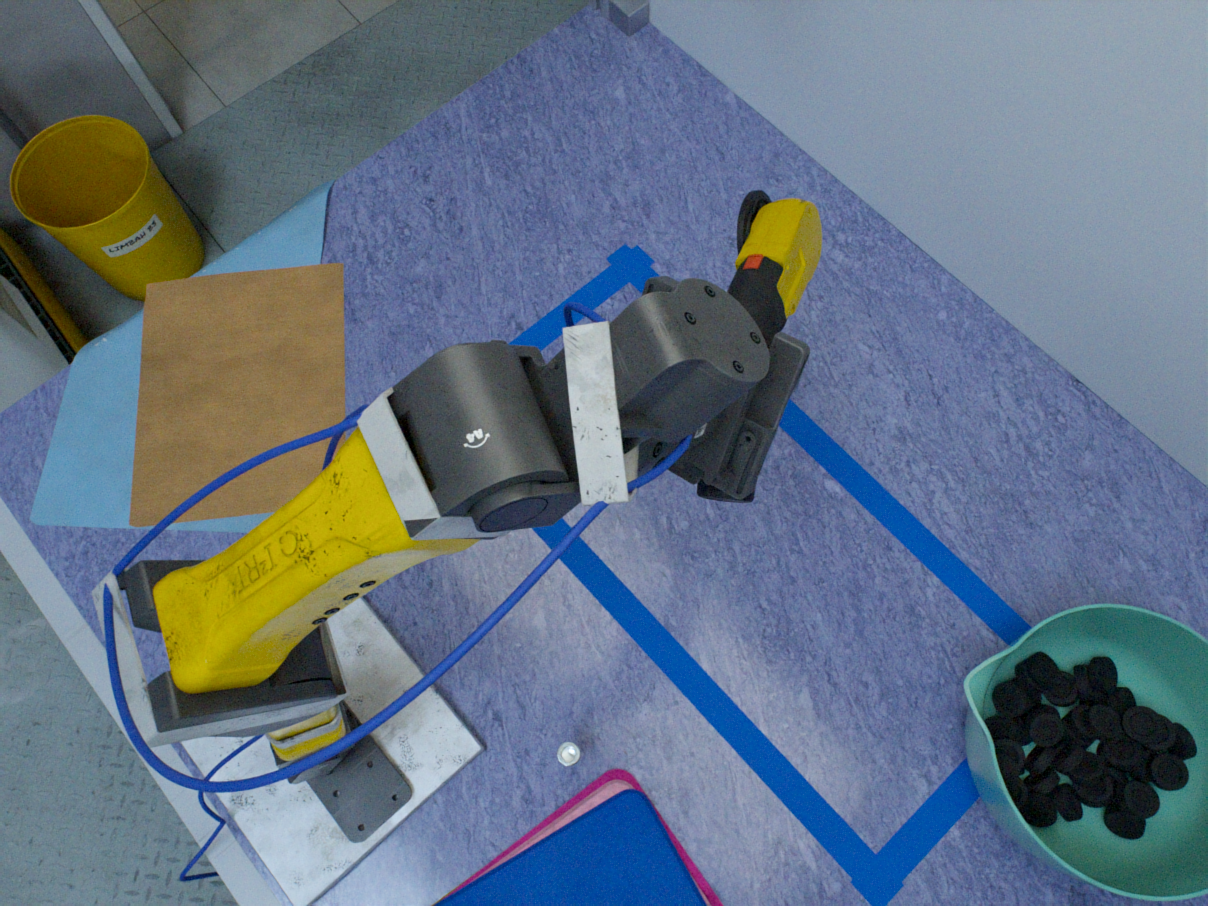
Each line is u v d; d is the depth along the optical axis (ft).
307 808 2.933
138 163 6.549
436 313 3.607
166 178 7.286
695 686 3.092
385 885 2.899
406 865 2.918
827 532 3.269
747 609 3.179
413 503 1.322
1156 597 3.166
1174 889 2.532
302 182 7.235
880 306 3.580
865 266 3.643
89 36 6.357
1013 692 2.920
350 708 3.038
